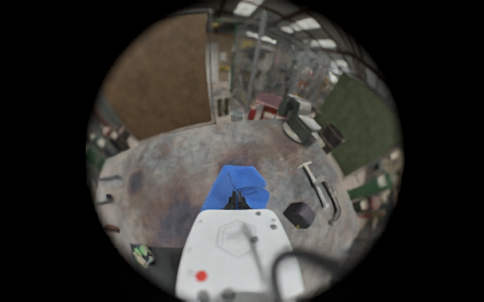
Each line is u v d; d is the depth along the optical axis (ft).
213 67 10.261
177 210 0.630
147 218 0.471
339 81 2.687
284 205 0.812
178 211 0.627
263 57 3.613
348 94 2.553
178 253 0.378
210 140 1.164
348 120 3.170
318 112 4.060
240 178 0.899
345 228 0.574
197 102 3.602
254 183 0.897
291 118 1.379
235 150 1.127
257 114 6.982
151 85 1.848
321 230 0.625
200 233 0.187
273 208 0.787
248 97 5.466
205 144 1.116
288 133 1.405
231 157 1.061
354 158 3.202
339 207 0.720
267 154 1.161
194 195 0.754
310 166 1.151
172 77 2.128
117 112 1.407
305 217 0.518
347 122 3.274
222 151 1.092
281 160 1.137
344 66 10.161
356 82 1.720
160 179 0.751
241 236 0.192
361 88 1.614
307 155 1.269
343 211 0.742
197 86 2.958
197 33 1.126
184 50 1.493
